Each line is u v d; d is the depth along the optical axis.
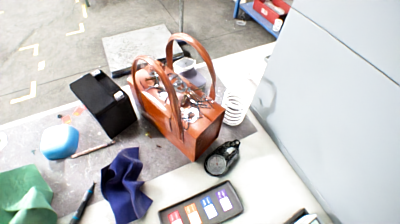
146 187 0.500
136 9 2.768
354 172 0.367
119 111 0.530
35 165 0.513
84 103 0.487
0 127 0.578
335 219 0.450
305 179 0.511
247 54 0.849
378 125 0.301
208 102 0.467
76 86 0.519
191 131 0.423
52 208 0.452
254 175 0.532
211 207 0.473
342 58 0.323
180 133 0.446
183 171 0.531
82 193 0.478
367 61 0.290
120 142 0.571
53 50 2.153
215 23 2.619
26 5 2.775
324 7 0.322
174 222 0.449
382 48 0.264
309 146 0.462
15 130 0.573
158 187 0.501
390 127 0.285
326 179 0.442
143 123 0.615
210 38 2.402
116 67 1.894
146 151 0.559
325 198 0.462
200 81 0.687
